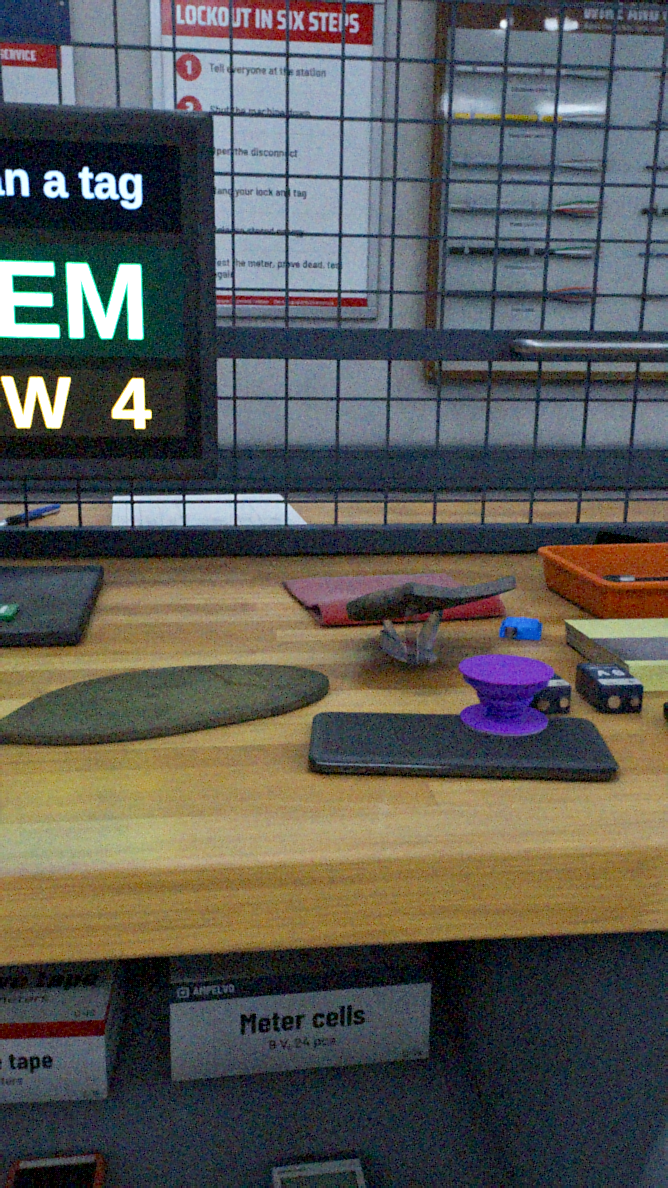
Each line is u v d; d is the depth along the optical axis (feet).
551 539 3.565
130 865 1.467
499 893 1.539
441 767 1.751
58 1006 3.141
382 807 1.646
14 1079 3.110
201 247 2.638
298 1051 3.262
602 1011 2.156
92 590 2.810
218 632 2.587
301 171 8.191
